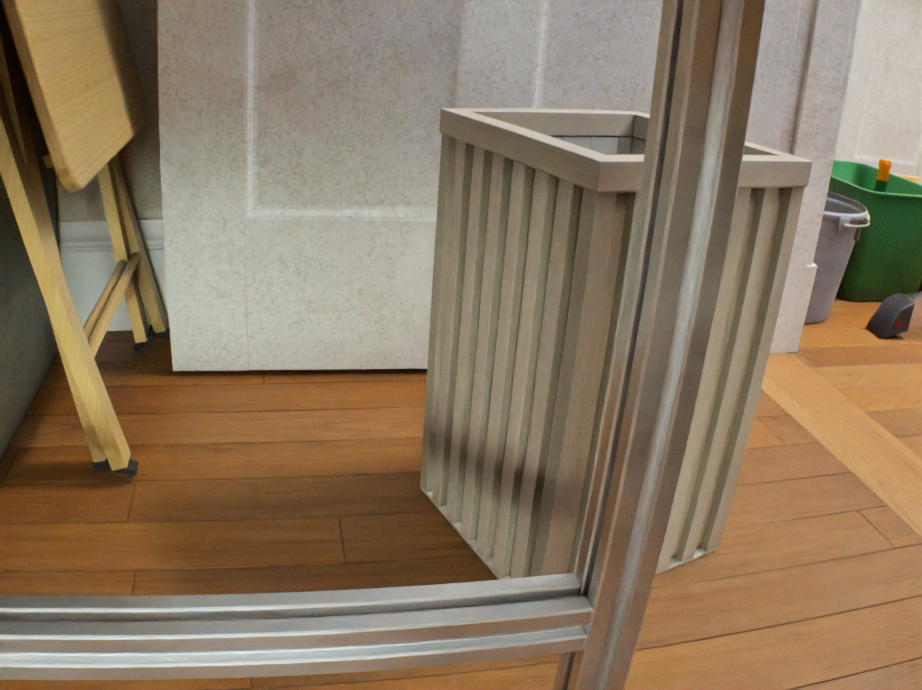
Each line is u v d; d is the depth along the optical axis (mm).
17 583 729
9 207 965
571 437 674
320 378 1199
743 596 797
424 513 909
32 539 793
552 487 696
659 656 715
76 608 425
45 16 726
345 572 804
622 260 632
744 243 703
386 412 1119
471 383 818
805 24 1152
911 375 1352
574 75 1095
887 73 2054
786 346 1395
